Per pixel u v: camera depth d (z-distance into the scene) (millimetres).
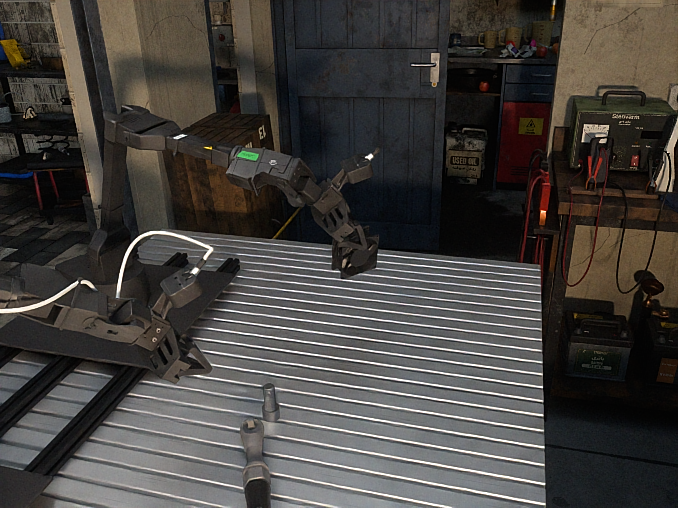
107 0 1946
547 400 2216
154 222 2261
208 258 1656
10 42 4251
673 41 2127
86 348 1223
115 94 2080
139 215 2265
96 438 1047
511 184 4373
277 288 1496
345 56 3152
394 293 1461
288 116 3386
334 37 3144
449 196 4308
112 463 1000
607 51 2191
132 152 2159
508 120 4140
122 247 1328
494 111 4683
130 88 2056
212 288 1428
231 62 4169
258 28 3263
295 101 3295
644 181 2029
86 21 1918
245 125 2317
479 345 1263
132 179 2206
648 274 2492
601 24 2160
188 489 943
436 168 3322
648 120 2002
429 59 3089
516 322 1336
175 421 1092
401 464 978
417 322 1345
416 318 1360
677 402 2109
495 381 1161
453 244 3615
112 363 1242
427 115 3233
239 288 1500
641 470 2039
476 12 4458
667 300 2518
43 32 4430
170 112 2196
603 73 2224
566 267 1988
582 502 1929
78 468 987
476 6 4441
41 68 4183
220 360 1238
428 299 1441
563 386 2200
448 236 3716
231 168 1061
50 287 800
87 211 2431
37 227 3992
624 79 2215
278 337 1306
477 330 1312
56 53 4474
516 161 4242
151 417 1104
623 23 2142
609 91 2078
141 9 1972
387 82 3172
